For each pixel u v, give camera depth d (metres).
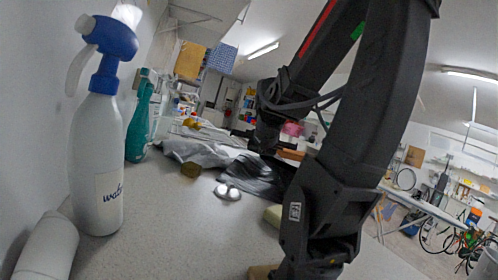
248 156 0.584
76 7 0.085
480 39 0.408
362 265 0.223
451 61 1.008
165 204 0.265
